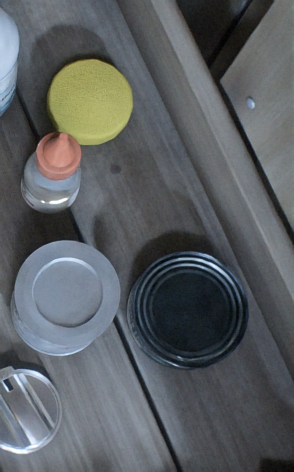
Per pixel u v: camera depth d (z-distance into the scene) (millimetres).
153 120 702
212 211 686
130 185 689
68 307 594
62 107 680
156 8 648
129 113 682
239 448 645
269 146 567
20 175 689
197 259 645
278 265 606
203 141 652
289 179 557
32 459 640
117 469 640
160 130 700
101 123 677
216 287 641
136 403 651
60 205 658
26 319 587
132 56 714
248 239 638
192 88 635
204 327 635
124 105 682
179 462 643
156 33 663
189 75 636
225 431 648
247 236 638
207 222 684
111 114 679
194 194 689
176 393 653
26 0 723
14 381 615
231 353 628
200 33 756
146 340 630
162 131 700
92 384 653
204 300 639
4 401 612
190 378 656
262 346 663
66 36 717
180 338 632
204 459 643
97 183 689
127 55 714
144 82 709
